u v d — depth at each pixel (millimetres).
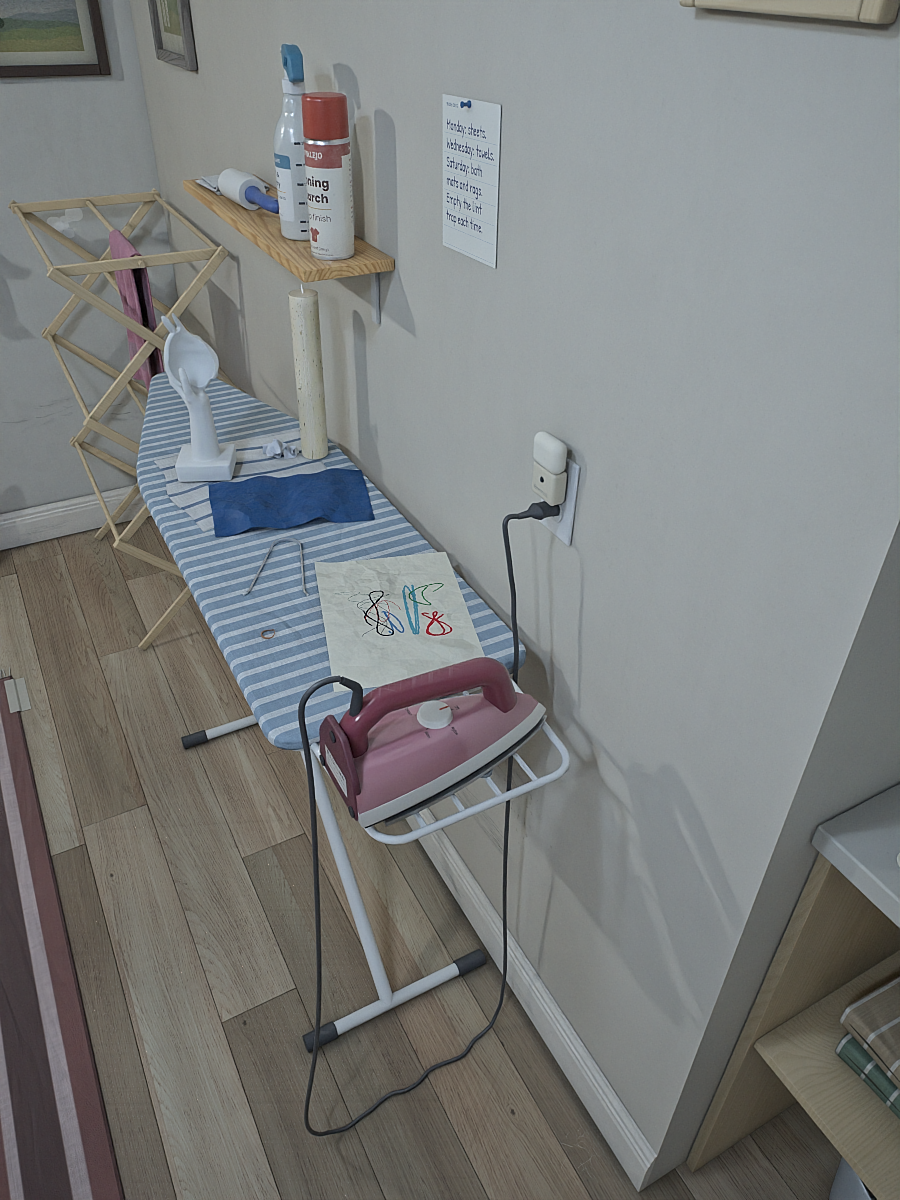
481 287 1145
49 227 2439
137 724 2305
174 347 1472
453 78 1071
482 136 1046
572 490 1075
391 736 989
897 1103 1134
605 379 967
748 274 753
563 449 1039
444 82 1091
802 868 1003
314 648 1212
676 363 861
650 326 880
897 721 904
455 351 1256
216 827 2042
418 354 1365
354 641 1223
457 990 1734
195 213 2320
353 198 1420
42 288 2595
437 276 1242
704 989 1129
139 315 2084
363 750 963
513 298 1086
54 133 2405
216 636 1237
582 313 972
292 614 1272
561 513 1108
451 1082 1593
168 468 1614
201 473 1561
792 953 1091
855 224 652
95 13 2290
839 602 762
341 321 1612
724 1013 1156
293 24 1443
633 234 865
